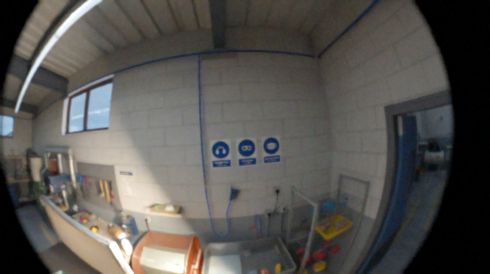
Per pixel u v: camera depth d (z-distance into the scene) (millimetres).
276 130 1345
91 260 372
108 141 1318
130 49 1403
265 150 1326
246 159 1319
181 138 1331
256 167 1319
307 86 1383
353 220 804
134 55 1395
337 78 1131
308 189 1305
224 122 1349
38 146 1260
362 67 747
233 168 1317
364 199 705
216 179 1308
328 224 878
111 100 1356
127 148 1317
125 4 754
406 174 422
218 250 1145
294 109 1362
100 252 396
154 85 1367
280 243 1051
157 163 1311
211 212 1282
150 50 1399
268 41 1417
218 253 1142
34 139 1261
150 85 1368
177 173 1307
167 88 1365
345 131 1107
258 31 1427
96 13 632
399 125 471
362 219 688
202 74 1378
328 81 1292
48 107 1338
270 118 1353
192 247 1011
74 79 1378
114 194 1251
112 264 391
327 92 1347
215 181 1306
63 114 1343
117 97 1356
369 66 662
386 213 454
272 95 1369
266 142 1332
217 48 1386
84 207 1231
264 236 1263
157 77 1374
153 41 1409
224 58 1386
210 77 1376
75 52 994
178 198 1289
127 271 379
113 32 1040
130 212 1261
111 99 1354
